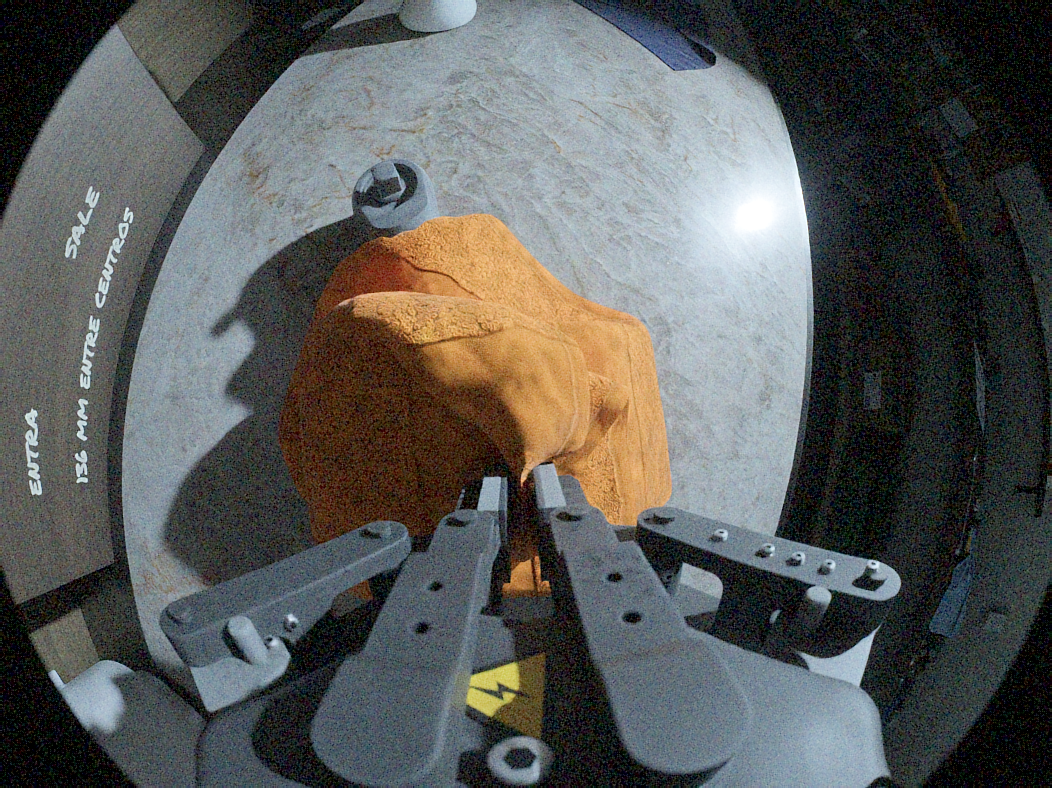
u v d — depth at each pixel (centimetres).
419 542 7.6
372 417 11.5
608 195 19.2
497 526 8.3
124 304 12.6
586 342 13.4
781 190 22.4
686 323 19.5
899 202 94.9
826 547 97.6
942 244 47.8
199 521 14.1
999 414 42.5
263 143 15.7
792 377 20.9
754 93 23.7
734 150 21.7
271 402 15.5
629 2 22.0
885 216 112.2
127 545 12.1
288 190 16.0
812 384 125.1
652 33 21.8
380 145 17.1
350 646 5.5
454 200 17.7
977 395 39.1
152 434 13.6
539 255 18.2
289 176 16.0
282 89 15.9
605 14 21.1
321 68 16.5
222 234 15.1
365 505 11.9
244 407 15.2
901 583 75.3
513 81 18.8
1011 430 34.1
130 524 12.5
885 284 118.5
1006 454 35.4
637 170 19.7
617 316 18.3
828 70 122.2
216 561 14.1
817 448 124.2
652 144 20.1
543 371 10.5
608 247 18.9
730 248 20.5
